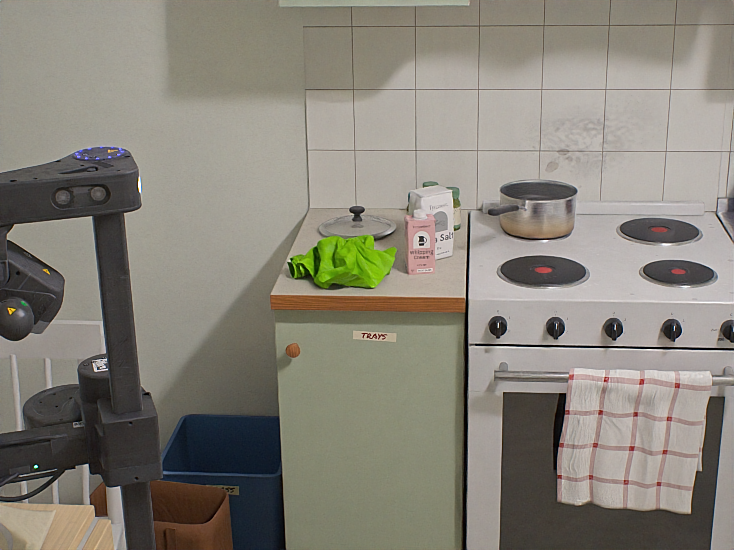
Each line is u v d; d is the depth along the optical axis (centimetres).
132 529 161.3
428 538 259.6
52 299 137.8
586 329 236.3
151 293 308.2
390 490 256.2
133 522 160.9
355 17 278.1
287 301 240.0
